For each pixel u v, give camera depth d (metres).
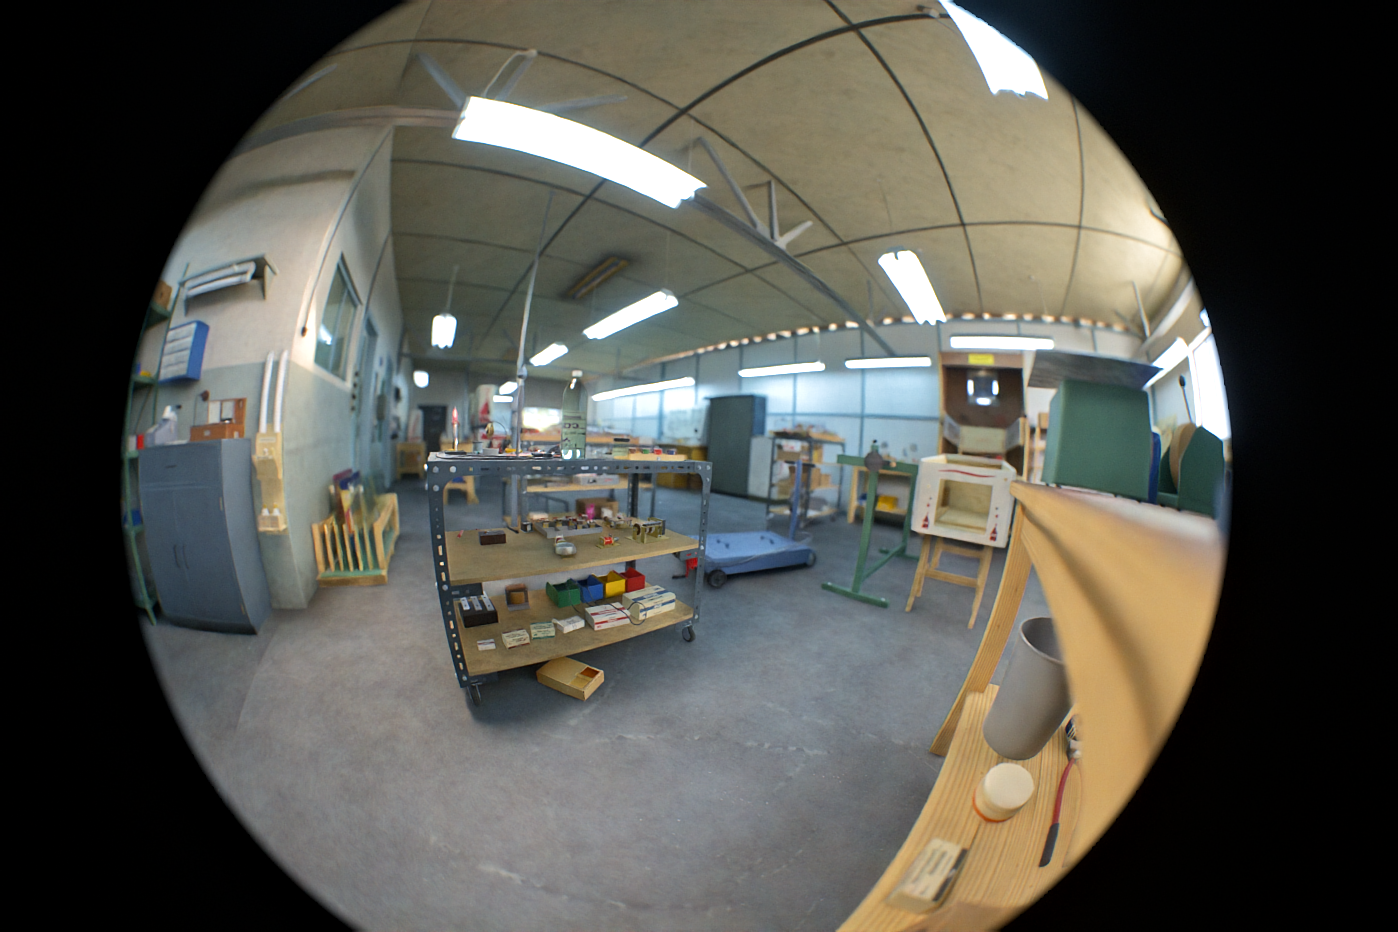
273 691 0.410
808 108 1.045
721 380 6.728
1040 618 0.450
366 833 0.215
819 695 1.033
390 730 0.594
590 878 0.347
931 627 1.418
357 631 0.994
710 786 0.660
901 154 1.174
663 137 1.484
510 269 3.362
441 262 2.856
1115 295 0.894
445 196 1.747
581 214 2.417
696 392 7.270
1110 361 0.214
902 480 4.129
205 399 0.420
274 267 0.560
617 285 4.045
